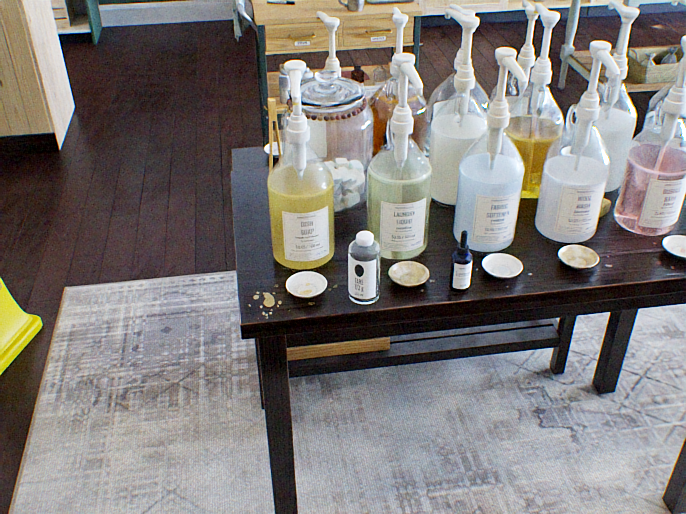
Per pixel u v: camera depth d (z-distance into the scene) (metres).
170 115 4.242
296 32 3.013
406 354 2.345
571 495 2.104
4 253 3.121
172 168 3.723
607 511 2.060
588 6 5.614
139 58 4.996
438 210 1.688
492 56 4.974
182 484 2.146
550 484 2.136
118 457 2.228
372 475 2.167
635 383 2.464
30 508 2.083
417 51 3.138
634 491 2.114
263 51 3.035
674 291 1.492
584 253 1.522
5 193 3.532
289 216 1.410
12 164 3.771
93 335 2.683
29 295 2.885
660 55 4.144
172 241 3.185
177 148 3.903
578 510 2.064
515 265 1.489
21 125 3.780
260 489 2.129
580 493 2.110
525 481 2.145
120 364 2.558
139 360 2.573
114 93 4.510
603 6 5.618
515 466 2.189
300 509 2.073
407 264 1.488
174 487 2.137
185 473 2.178
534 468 2.183
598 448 2.242
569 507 2.072
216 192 3.524
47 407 2.396
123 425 2.331
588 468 2.181
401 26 1.810
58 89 3.989
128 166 3.744
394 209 1.437
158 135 4.031
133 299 2.853
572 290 1.447
